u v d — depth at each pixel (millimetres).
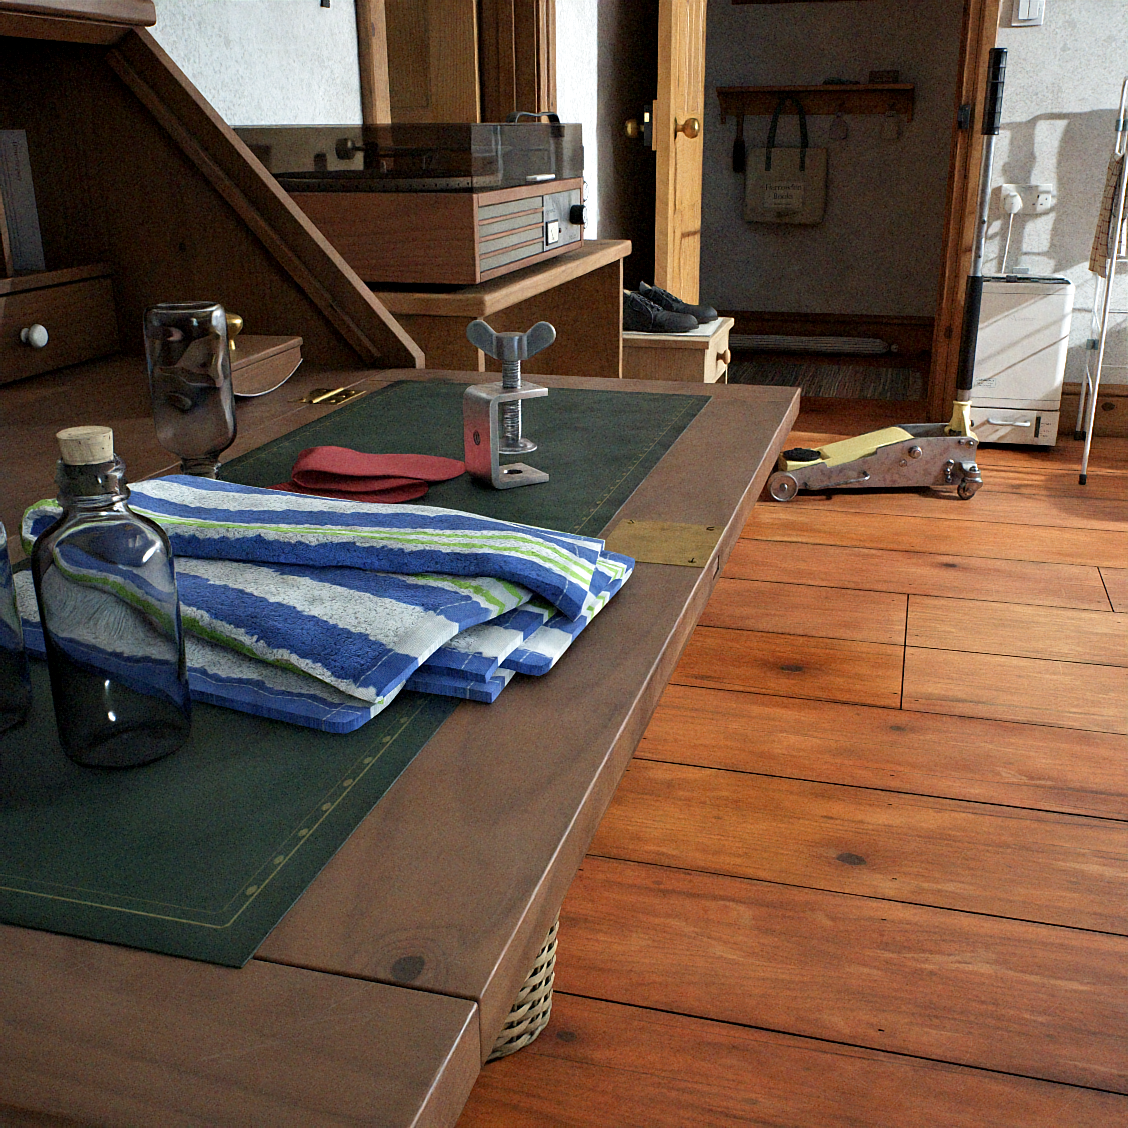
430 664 423
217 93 1526
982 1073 1293
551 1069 1304
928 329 5218
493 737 392
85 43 977
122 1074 254
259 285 1004
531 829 341
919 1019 1372
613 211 3474
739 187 5259
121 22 949
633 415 821
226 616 430
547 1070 1302
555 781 366
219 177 972
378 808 352
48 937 297
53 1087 250
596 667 442
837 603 2562
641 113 3699
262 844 333
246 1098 247
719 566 581
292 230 981
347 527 491
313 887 316
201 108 969
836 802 1812
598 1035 1352
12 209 966
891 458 3265
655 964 1465
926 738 1997
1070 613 2499
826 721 2057
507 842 335
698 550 561
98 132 999
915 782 1865
